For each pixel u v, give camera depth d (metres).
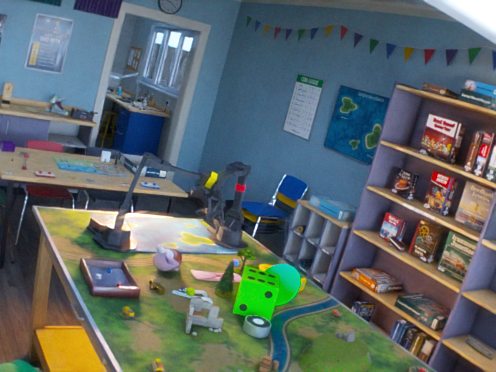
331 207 4.304
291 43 5.529
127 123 7.542
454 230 3.494
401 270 4.039
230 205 5.836
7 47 5.194
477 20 0.142
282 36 5.674
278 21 5.763
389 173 4.071
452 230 3.475
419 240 3.686
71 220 2.547
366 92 4.541
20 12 5.140
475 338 3.227
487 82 3.527
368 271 4.063
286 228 5.016
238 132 6.216
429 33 4.006
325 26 5.092
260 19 6.067
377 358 1.945
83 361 2.523
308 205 4.463
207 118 6.769
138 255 2.360
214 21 6.377
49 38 5.398
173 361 1.596
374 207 4.102
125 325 1.730
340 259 4.194
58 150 4.636
